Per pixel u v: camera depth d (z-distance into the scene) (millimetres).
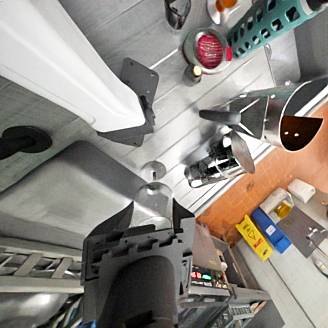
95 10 227
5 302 289
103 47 249
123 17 246
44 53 71
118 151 326
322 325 1397
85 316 125
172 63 306
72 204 245
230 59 332
